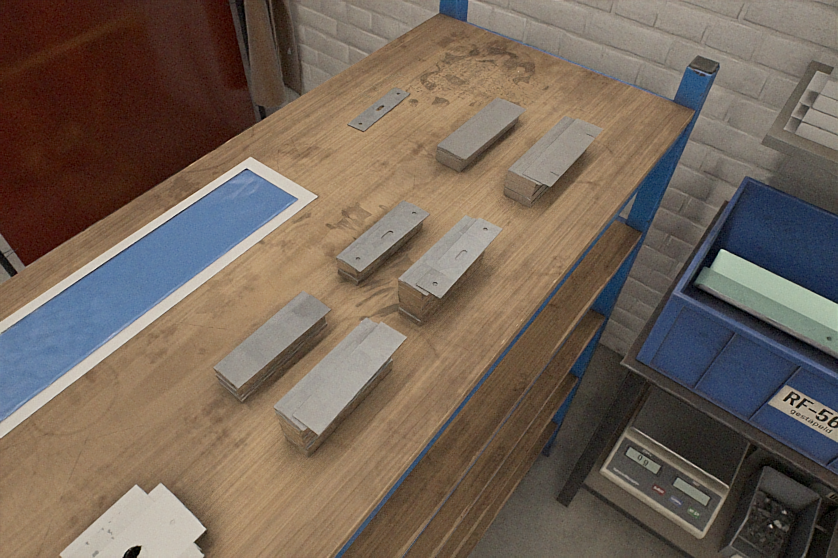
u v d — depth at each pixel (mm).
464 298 656
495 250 704
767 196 1193
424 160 810
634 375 1198
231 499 510
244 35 2155
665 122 877
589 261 1058
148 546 455
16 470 521
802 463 1037
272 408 566
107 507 503
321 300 651
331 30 2029
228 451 538
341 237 714
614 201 763
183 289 657
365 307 646
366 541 745
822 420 973
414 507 774
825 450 1009
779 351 935
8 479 516
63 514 498
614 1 1366
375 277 674
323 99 901
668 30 1327
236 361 556
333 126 857
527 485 1816
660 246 1717
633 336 2023
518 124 867
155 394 574
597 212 749
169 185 770
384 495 528
